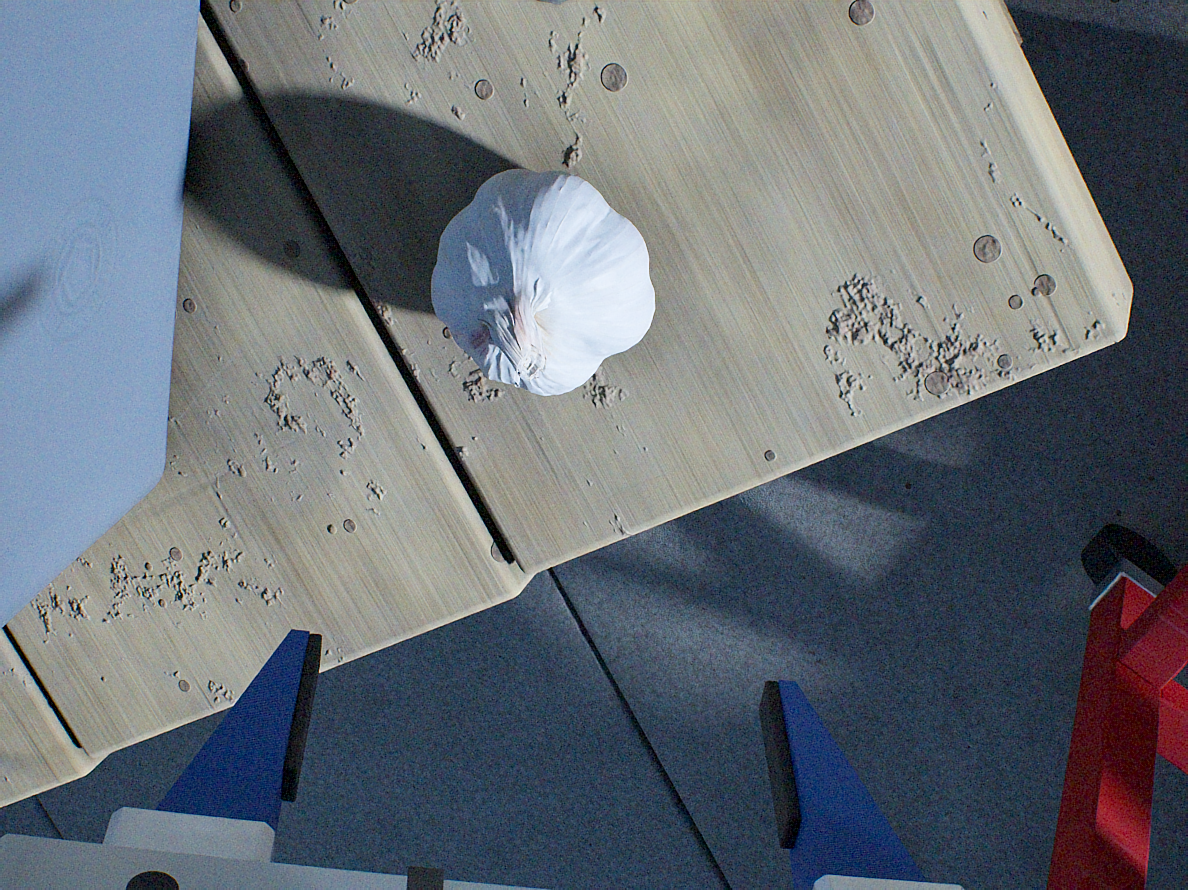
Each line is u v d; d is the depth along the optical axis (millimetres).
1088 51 1088
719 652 1328
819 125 387
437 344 437
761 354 410
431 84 413
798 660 1309
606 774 1402
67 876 198
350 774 1487
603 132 403
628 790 1401
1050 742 1267
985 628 1251
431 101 414
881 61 377
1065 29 1088
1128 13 1072
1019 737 1273
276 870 204
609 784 1405
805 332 405
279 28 420
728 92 391
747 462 421
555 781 1421
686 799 1386
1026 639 1244
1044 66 1100
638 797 1400
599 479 436
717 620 1319
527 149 411
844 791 251
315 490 464
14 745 535
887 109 380
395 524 460
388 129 420
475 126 413
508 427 439
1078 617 1225
